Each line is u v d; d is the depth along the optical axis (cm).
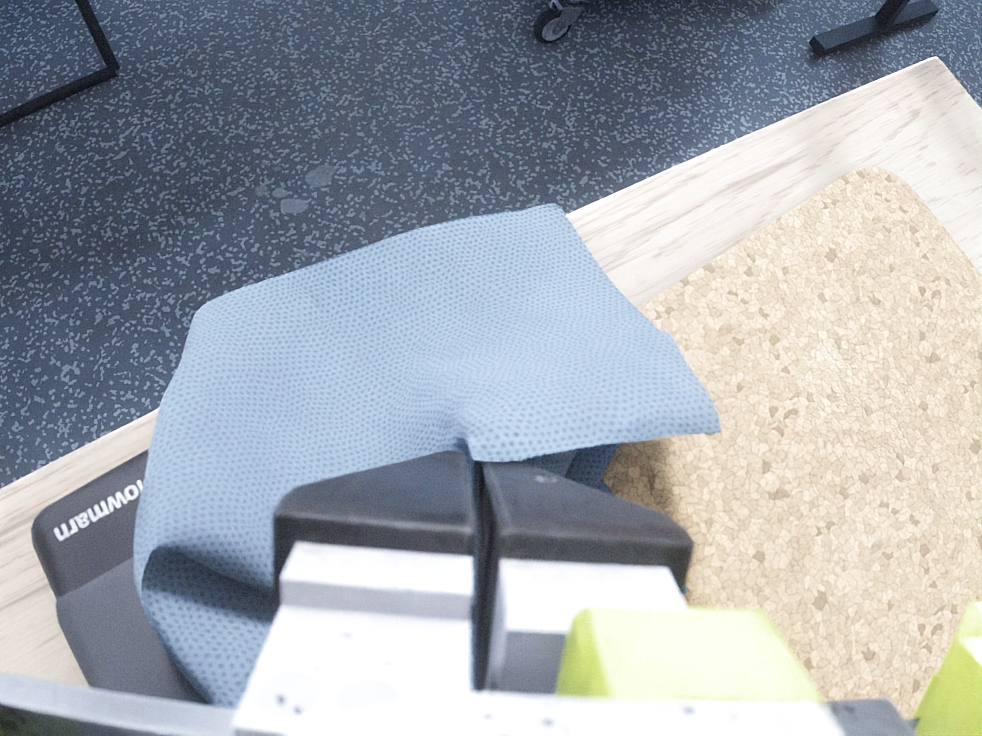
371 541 8.2
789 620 17.8
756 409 19.7
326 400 17.8
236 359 17.0
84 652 13.4
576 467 17.8
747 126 139.0
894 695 17.3
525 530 8.3
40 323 108.8
